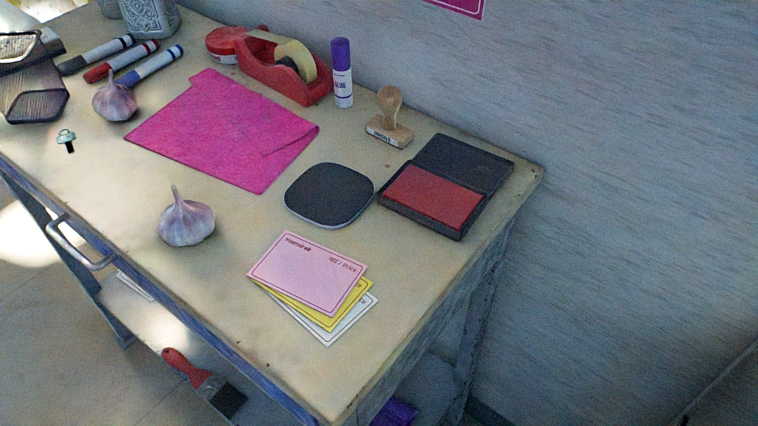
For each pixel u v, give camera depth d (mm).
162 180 652
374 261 563
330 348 496
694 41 473
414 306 525
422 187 617
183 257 571
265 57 795
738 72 465
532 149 660
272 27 841
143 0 830
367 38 724
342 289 534
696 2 453
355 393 467
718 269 597
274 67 738
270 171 656
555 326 845
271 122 715
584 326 801
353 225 598
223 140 697
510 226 720
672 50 489
